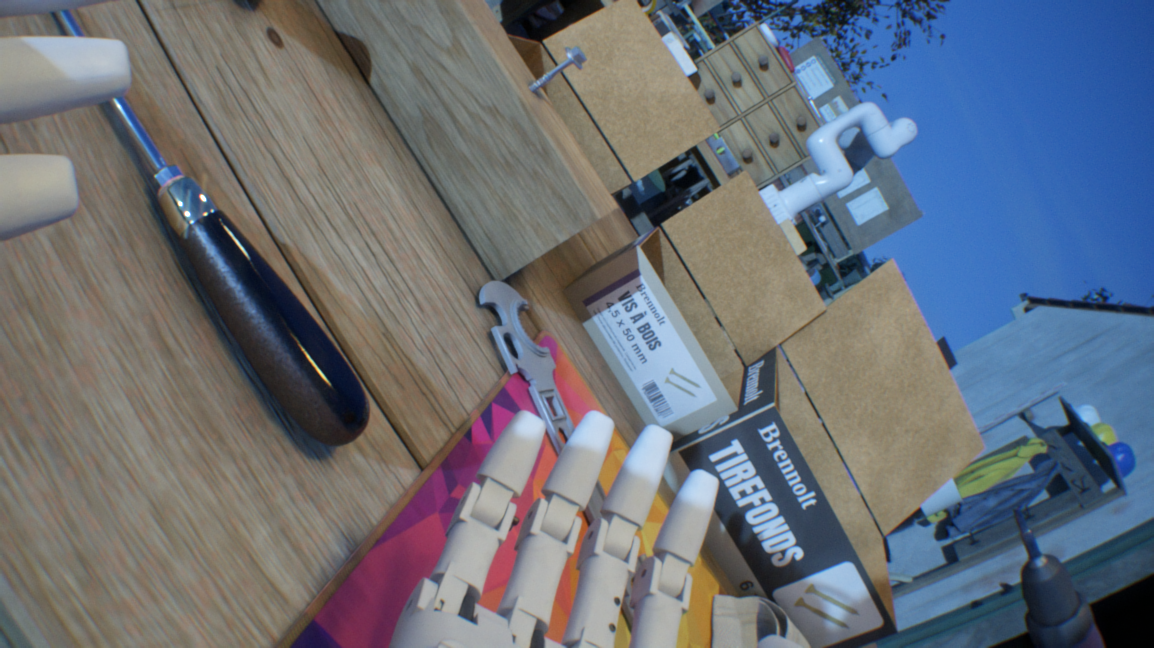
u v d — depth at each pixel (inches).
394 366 12.87
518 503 13.82
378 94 17.25
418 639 5.78
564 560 7.80
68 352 7.61
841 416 24.28
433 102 16.88
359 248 13.73
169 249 9.71
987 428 189.35
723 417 20.51
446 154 17.14
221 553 8.11
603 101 22.89
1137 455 140.01
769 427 19.17
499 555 12.52
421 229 16.07
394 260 14.55
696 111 23.29
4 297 7.16
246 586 8.16
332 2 16.94
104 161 9.33
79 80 3.89
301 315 9.93
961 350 251.98
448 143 17.05
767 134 83.17
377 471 11.17
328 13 17.06
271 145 12.90
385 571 10.13
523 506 13.91
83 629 6.22
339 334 12.09
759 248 23.58
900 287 24.58
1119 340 184.70
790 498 19.53
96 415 7.57
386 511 10.88
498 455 8.07
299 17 16.05
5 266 7.33
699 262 23.30
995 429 192.20
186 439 8.51
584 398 18.59
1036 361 208.75
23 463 6.54
